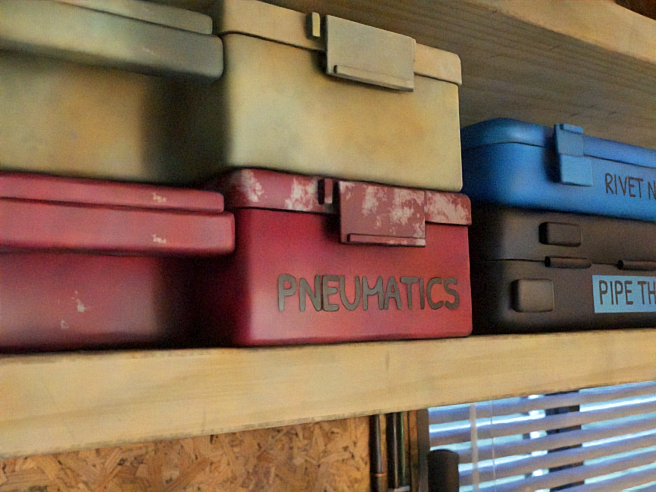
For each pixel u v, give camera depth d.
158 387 0.301
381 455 0.747
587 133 0.764
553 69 0.565
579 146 0.485
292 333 0.333
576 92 0.624
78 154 0.341
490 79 0.584
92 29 0.295
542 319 0.462
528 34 0.494
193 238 0.311
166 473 0.613
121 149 0.353
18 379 0.270
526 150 0.467
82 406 0.282
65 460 0.567
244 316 0.322
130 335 0.346
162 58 0.313
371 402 0.364
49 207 0.277
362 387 0.362
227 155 0.327
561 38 0.503
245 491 0.653
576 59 0.544
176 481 0.617
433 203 0.392
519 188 0.461
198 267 0.356
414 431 0.776
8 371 0.268
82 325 0.333
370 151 0.370
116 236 0.291
